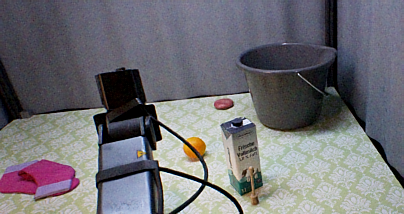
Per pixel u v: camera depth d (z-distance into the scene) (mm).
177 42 1378
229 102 1377
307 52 1317
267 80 1075
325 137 1149
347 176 953
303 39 1487
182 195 903
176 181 959
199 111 1364
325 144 1109
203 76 1471
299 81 1079
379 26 971
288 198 879
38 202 897
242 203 867
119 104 516
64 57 1332
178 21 1351
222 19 1374
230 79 1485
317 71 1099
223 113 1340
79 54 1327
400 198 864
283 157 1049
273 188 917
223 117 1309
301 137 1154
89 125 1286
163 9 1310
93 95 1402
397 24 847
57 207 877
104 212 362
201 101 1452
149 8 1307
